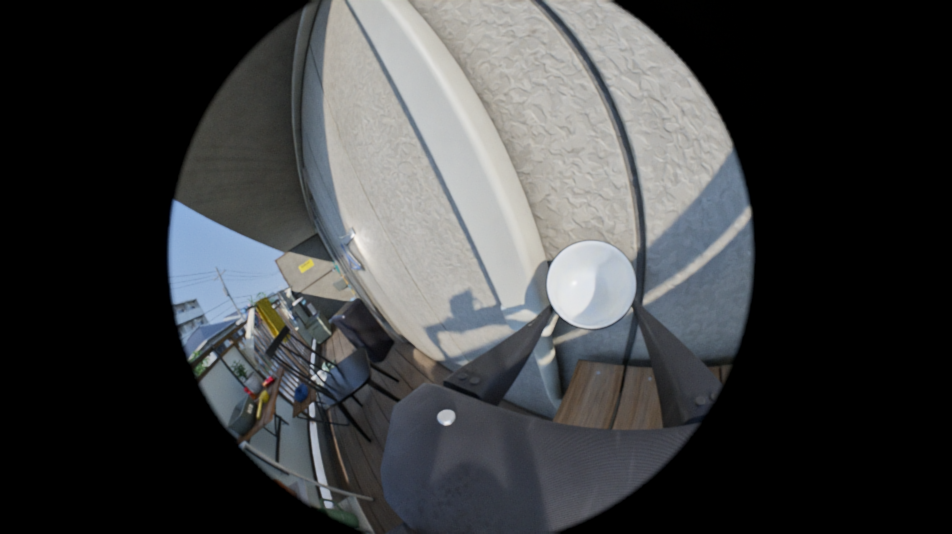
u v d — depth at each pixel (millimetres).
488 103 170
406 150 298
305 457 404
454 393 54
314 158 799
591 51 71
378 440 737
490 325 438
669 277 124
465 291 424
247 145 657
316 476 318
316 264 3398
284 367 537
